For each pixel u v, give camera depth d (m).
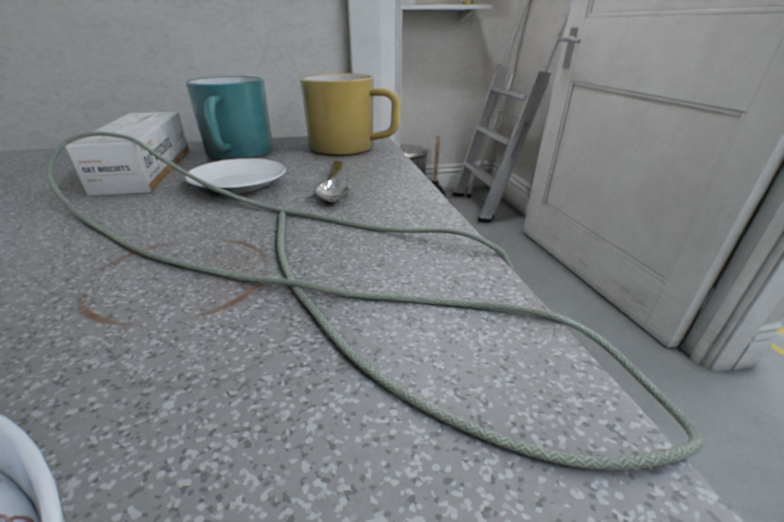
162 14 0.576
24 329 0.223
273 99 0.661
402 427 0.166
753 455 1.052
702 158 1.191
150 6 0.569
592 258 1.687
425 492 0.143
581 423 0.167
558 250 1.901
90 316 0.231
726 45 1.076
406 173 0.449
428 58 2.283
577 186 1.727
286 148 0.545
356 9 0.597
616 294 1.585
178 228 0.333
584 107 1.622
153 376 0.192
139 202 0.383
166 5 0.571
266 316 0.231
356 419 0.170
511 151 2.067
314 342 0.212
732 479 0.998
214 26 0.593
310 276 0.267
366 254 0.292
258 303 0.242
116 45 0.587
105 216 0.355
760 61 1.006
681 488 0.144
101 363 0.200
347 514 0.137
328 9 0.604
